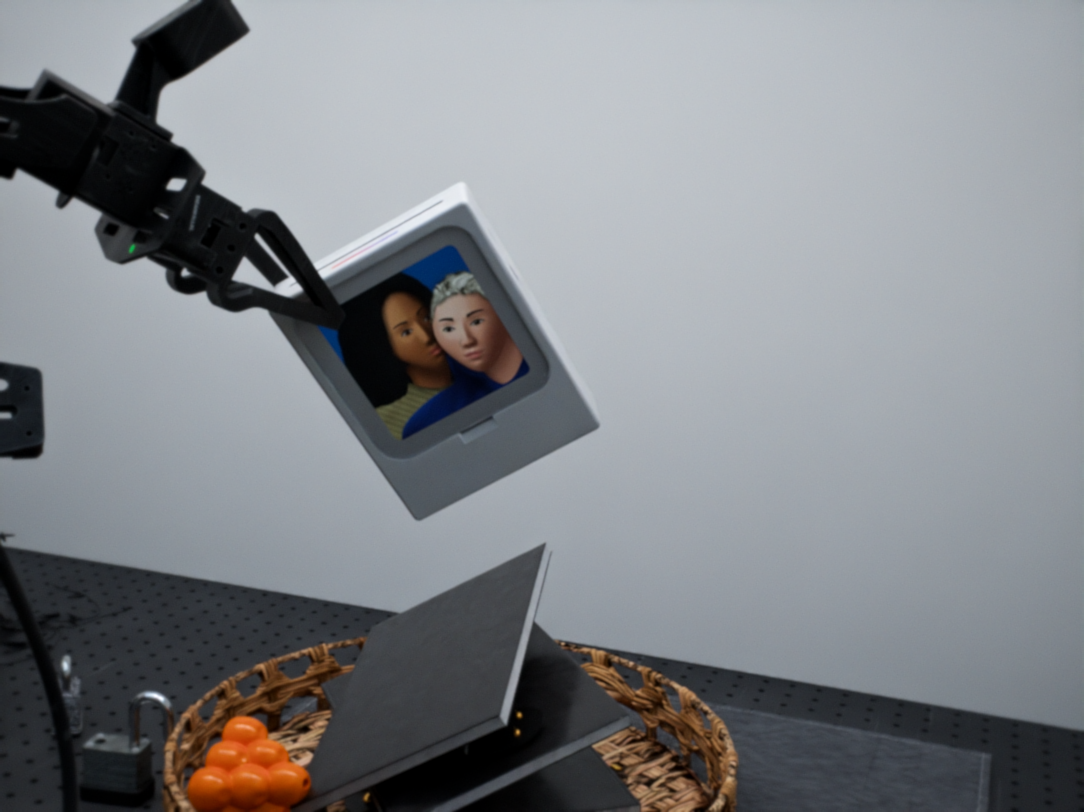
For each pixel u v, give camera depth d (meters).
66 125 0.614
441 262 0.698
